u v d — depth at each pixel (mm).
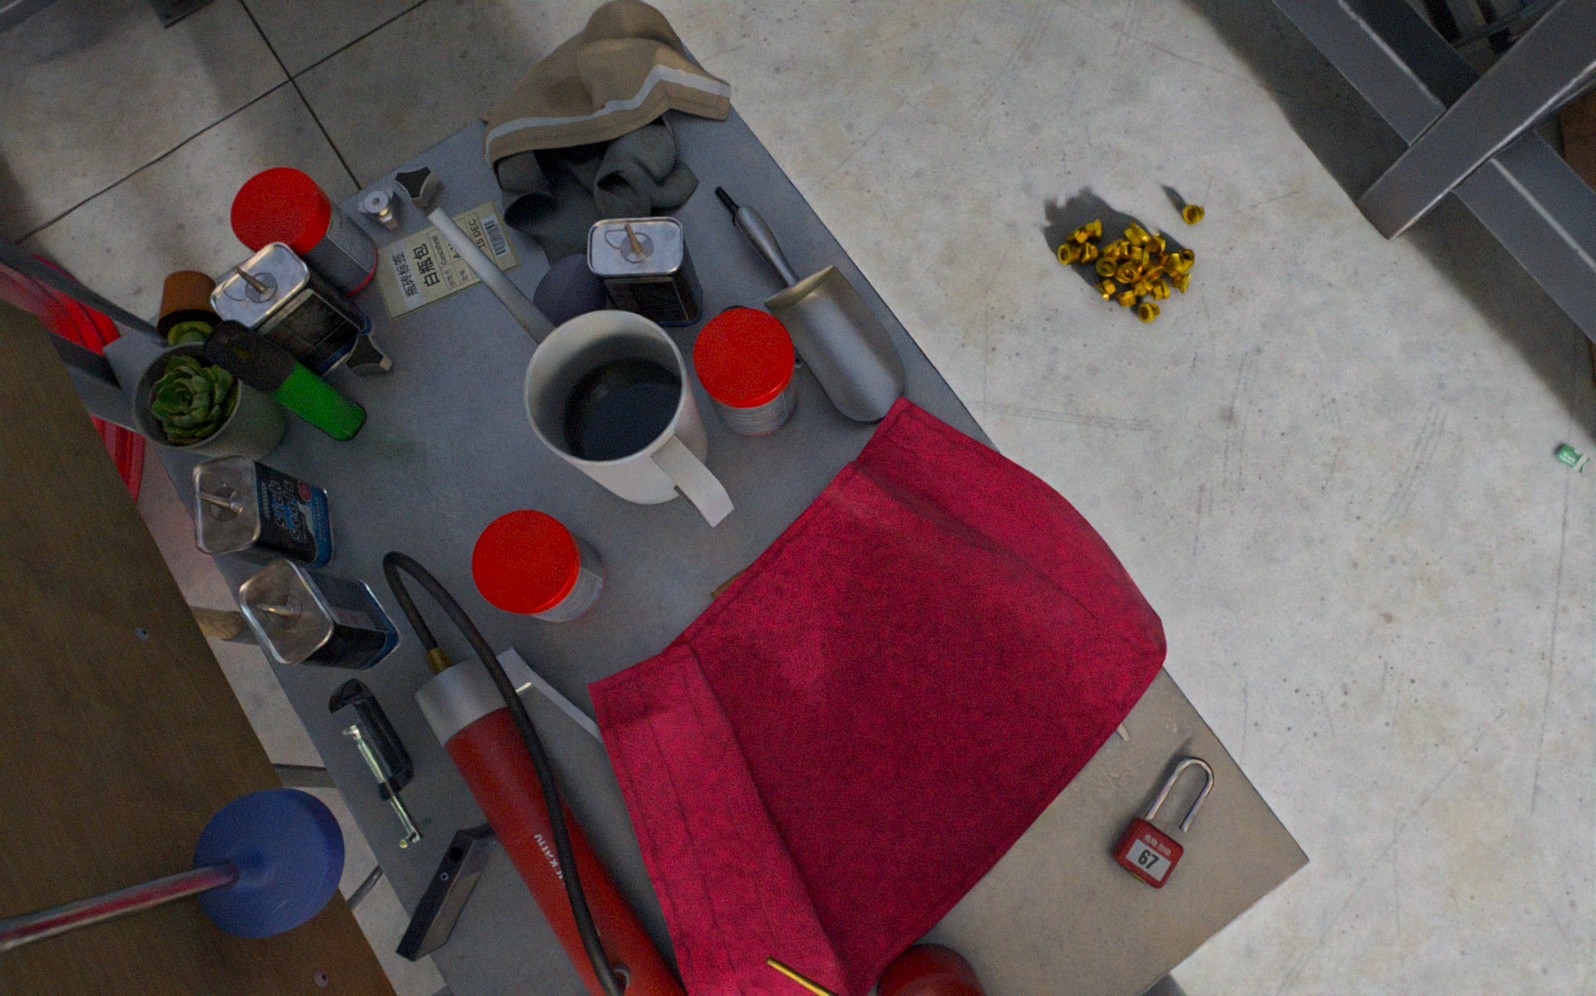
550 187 804
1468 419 1632
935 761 709
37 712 460
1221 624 1564
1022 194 1742
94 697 503
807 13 1838
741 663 729
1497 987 1433
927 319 1692
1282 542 1592
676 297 737
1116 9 1826
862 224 1735
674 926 674
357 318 776
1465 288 1685
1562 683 1531
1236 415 1642
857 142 1773
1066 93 1787
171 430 700
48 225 1775
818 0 1844
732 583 741
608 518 762
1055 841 702
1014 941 687
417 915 644
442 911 651
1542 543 1582
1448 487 1606
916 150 1767
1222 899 690
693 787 699
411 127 1801
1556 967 1437
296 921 467
